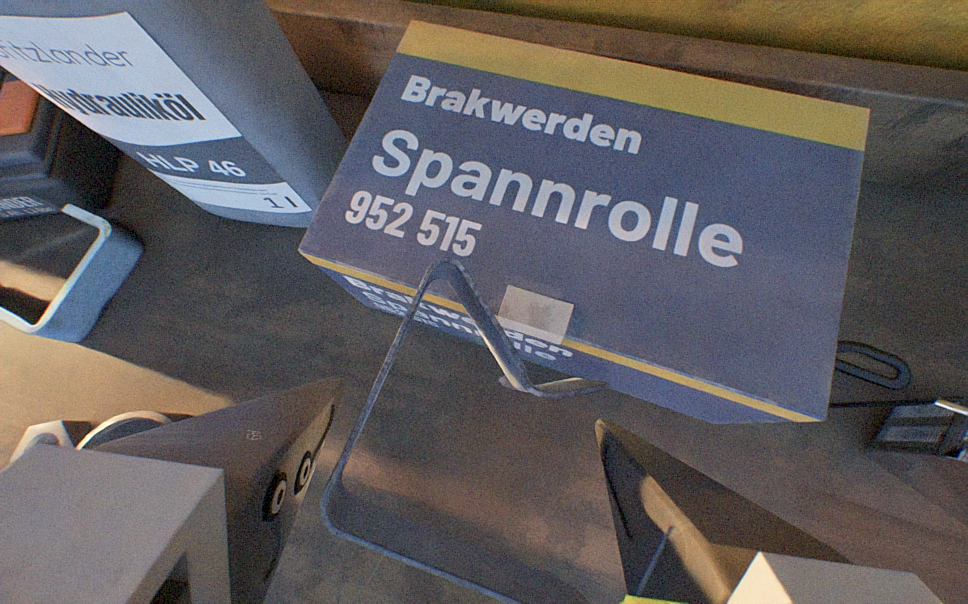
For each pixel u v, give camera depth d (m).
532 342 0.176
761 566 0.058
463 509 0.209
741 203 0.156
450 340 0.234
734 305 0.146
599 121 0.172
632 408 0.215
